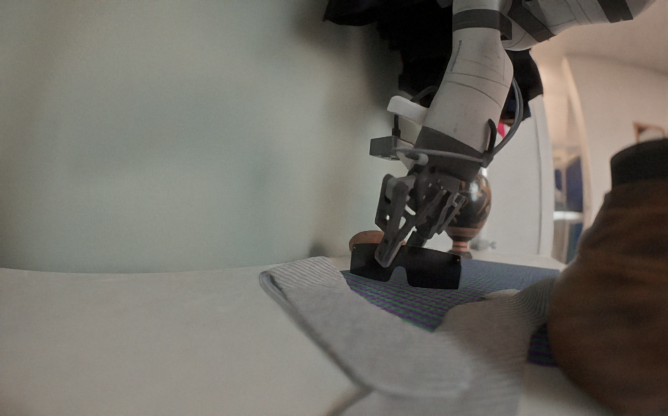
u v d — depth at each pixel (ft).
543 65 5.059
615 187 0.206
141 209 0.698
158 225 0.759
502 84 0.539
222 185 0.998
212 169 0.950
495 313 0.493
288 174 1.334
